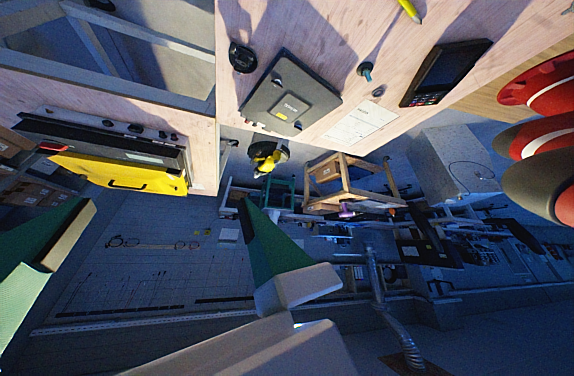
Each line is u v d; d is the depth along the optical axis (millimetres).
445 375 1903
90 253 2224
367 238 3845
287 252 72
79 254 2068
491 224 4016
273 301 56
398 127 565
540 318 3663
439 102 463
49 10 595
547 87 482
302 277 60
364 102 470
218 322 2296
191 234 2723
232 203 3212
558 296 5108
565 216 133
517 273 4995
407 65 372
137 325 1972
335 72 392
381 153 1934
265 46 345
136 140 546
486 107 639
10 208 1766
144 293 2201
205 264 2580
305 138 641
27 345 1724
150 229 2575
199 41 906
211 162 828
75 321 1904
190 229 2754
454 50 309
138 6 778
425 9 284
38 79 418
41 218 55
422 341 2600
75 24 706
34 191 1576
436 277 3478
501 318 3586
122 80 492
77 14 642
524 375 1957
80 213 62
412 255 3213
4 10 509
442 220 2679
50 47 960
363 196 1376
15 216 1777
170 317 2099
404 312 3239
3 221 1731
